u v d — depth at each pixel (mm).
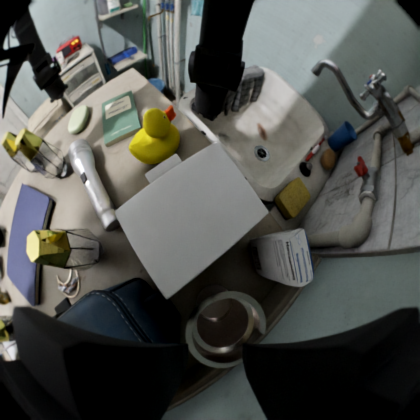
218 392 125
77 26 331
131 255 207
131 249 209
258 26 381
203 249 149
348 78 296
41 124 517
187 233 150
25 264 141
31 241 76
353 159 319
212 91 220
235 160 356
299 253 135
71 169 212
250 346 57
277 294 207
